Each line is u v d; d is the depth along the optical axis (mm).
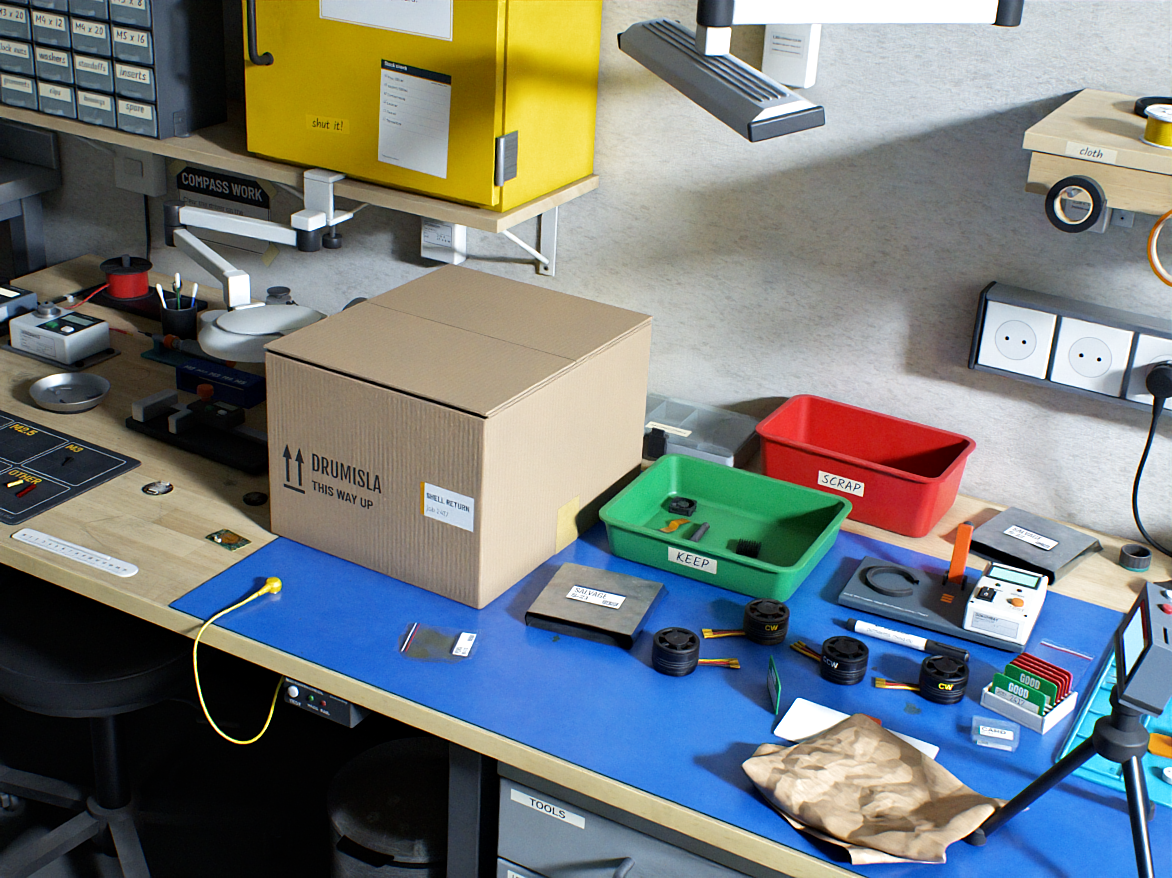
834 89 1995
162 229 2646
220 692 2908
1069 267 1929
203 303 2518
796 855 1425
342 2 2001
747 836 1445
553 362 1794
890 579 1845
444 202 2046
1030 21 1851
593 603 1751
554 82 2049
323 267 2504
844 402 2141
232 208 2552
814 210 2065
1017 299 1924
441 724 1587
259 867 2492
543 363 1790
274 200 2505
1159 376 1837
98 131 2274
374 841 2010
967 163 1945
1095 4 1809
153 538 1870
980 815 1424
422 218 2339
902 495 1953
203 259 2101
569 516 1890
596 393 1867
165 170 2593
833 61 1983
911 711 1634
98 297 2516
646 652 1706
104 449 2065
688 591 1826
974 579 1888
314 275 2519
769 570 1776
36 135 2686
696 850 1521
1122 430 1967
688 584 1840
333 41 2029
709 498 2014
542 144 2062
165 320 2372
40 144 2689
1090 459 2000
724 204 2125
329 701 1662
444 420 1693
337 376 1751
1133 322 1873
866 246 2047
